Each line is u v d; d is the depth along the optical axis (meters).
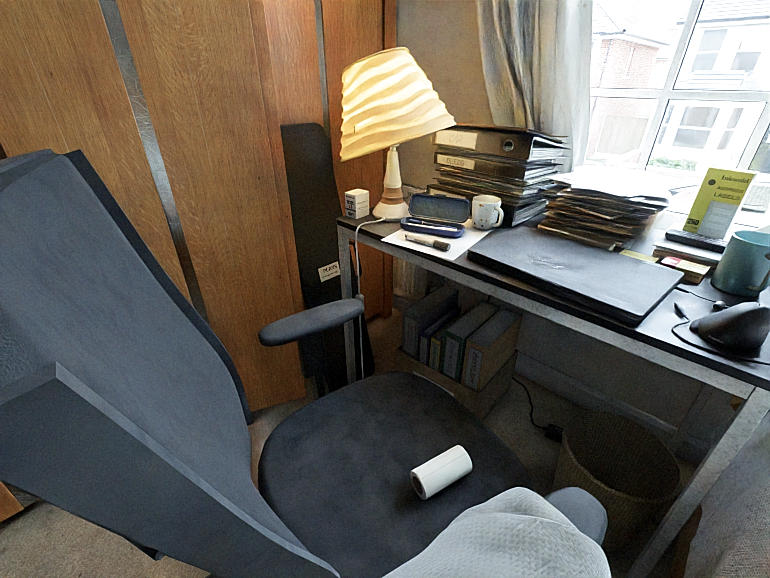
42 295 0.231
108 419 0.130
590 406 1.415
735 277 0.718
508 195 1.080
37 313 0.188
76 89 0.770
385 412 0.833
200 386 0.490
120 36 0.762
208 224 0.987
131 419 0.189
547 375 1.501
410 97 0.877
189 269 1.028
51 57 0.735
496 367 1.295
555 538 0.400
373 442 0.768
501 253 0.838
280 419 1.376
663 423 1.255
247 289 1.113
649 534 1.041
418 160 1.587
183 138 0.878
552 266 0.780
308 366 0.864
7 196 0.291
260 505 0.353
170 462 0.158
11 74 0.726
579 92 1.029
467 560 0.384
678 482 0.882
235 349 1.193
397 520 0.633
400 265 1.799
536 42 1.051
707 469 0.630
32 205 0.319
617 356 1.291
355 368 1.405
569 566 0.381
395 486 0.687
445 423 0.807
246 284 1.105
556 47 1.067
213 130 0.893
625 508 0.867
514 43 1.074
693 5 0.986
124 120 0.822
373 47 1.326
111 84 0.787
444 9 1.281
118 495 0.149
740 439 0.580
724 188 0.850
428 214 1.061
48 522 1.057
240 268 1.075
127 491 0.151
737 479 0.694
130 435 0.138
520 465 0.734
